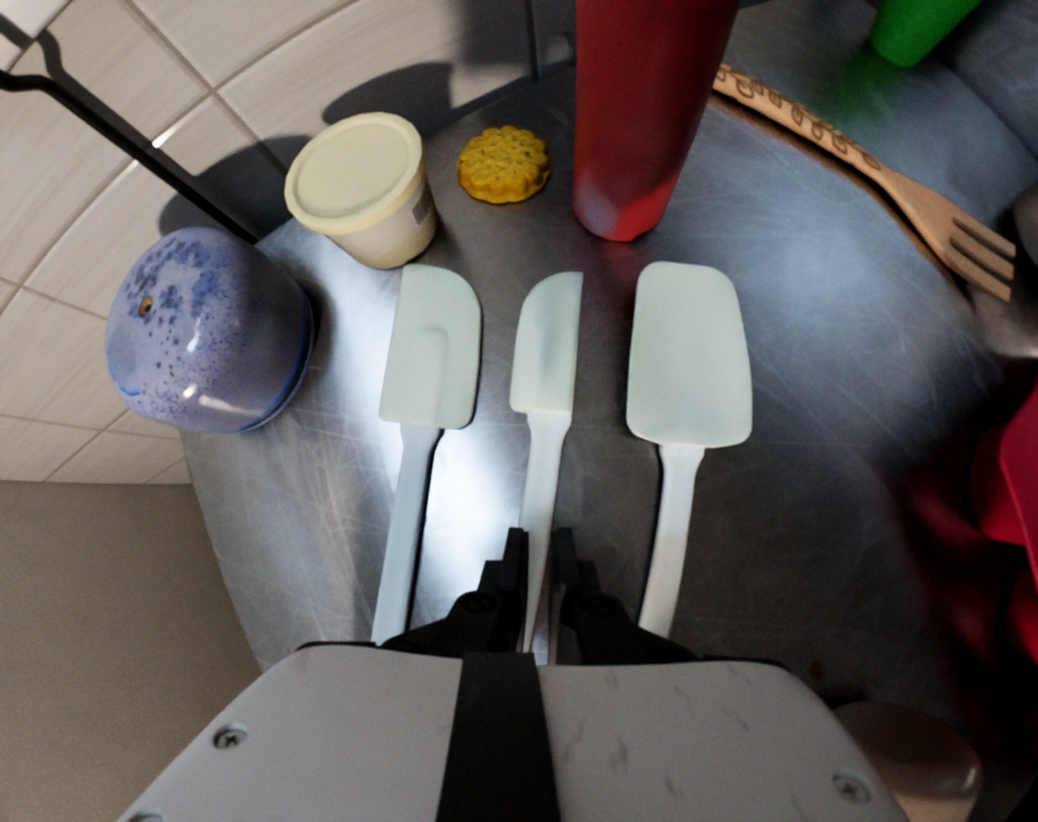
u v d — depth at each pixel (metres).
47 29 0.102
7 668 0.267
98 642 0.399
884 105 0.154
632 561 0.161
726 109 0.192
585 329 0.192
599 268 0.196
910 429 0.125
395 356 0.210
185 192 0.213
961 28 0.105
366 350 0.223
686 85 0.096
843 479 0.135
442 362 0.199
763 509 0.147
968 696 0.070
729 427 0.147
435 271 0.215
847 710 0.093
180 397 0.164
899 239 0.142
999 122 0.111
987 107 0.116
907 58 0.140
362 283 0.234
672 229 0.189
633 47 0.089
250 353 0.177
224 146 0.211
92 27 0.114
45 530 0.418
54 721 0.276
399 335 0.212
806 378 0.152
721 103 0.194
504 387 0.197
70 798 0.225
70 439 0.399
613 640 0.068
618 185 0.153
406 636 0.082
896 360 0.134
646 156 0.131
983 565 0.089
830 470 0.139
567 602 0.090
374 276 0.233
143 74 0.148
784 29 0.188
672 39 0.081
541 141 0.210
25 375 0.275
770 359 0.160
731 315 0.157
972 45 0.104
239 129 0.206
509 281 0.209
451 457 0.197
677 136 0.119
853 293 0.149
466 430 0.198
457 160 0.232
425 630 0.087
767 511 0.146
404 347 0.209
